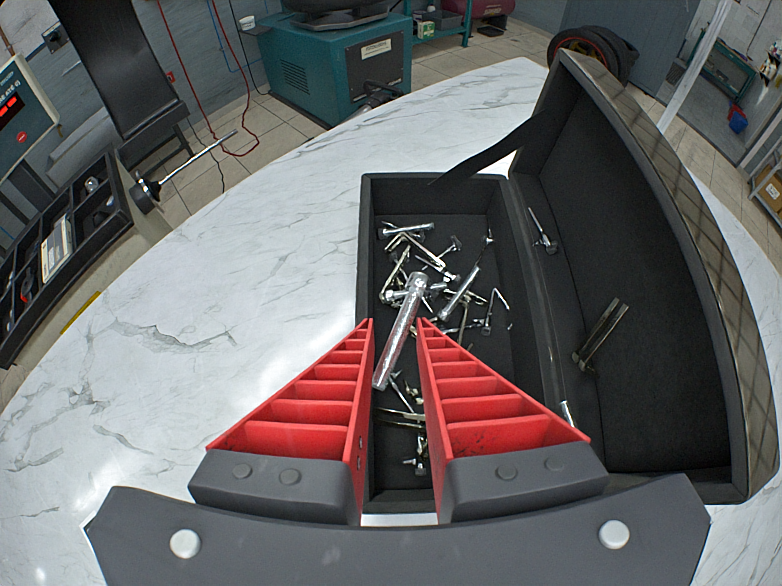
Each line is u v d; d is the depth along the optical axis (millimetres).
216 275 342
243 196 393
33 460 223
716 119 2381
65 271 421
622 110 140
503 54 2371
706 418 106
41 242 447
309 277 339
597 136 196
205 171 1695
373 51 1398
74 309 497
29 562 144
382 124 451
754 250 365
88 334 309
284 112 1919
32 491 202
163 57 1309
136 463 247
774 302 318
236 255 353
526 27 2810
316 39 1244
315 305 325
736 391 74
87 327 313
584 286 231
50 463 228
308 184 398
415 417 246
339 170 407
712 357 108
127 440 257
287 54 1512
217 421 273
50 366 286
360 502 77
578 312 238
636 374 167
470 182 315
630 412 168
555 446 64
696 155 1901
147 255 358
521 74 544
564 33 1658
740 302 88
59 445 241
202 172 1693
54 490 212
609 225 196
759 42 1806
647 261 160
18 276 410
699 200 113
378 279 325
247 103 1962
